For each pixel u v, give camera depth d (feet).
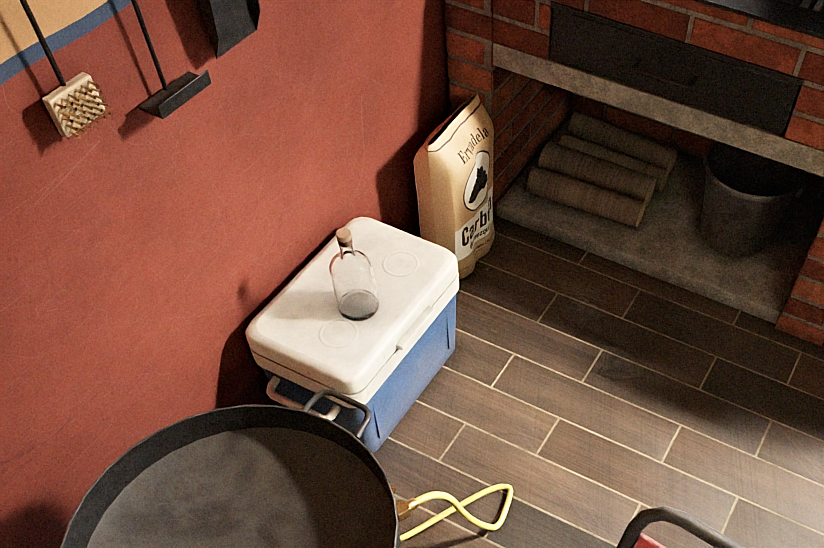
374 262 6.056
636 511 6.196
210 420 4.348
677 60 5.807
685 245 7.634
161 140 4.490
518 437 6.533
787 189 7.341
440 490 6.228
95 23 3.842
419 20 6.272
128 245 4.590
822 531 6.161
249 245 5.554
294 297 5.827
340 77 5.686
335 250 6.111
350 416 5.856
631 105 6.250
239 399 6.215
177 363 5.391
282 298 5.816
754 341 7.213
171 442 4.325
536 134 8.076
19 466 4.546
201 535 4.252
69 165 4.035
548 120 8.214
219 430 4.438
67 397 4.652
